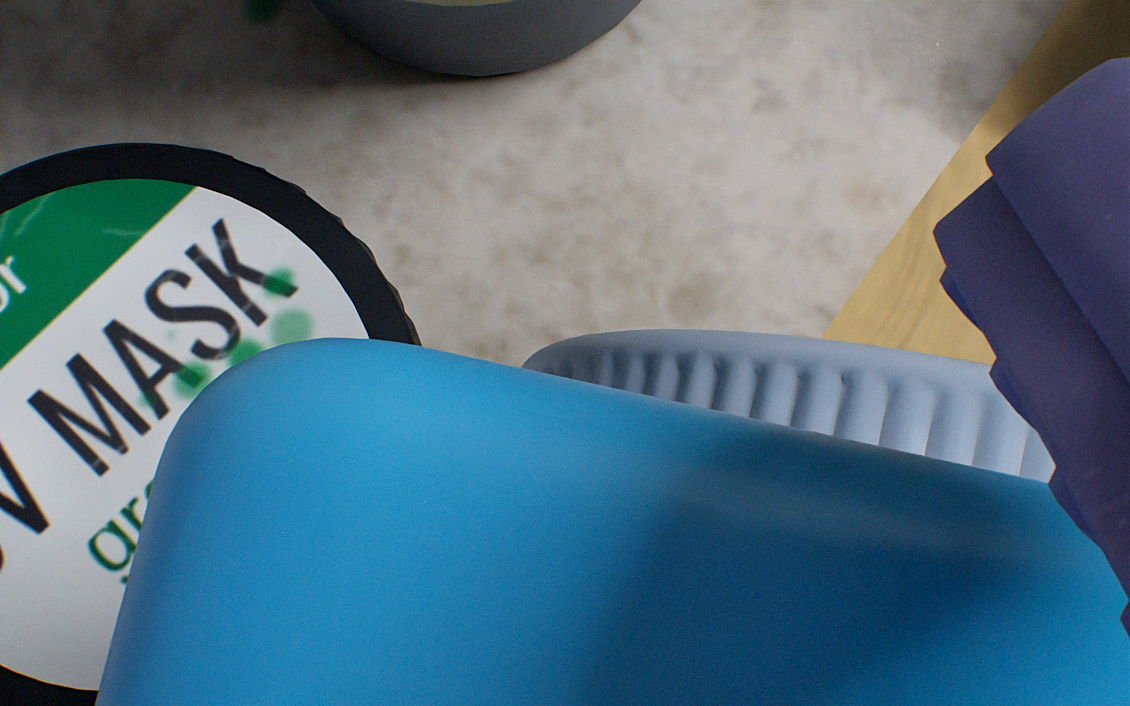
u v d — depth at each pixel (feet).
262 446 0.361
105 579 0.702
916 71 0.806
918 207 0.786
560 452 0.358
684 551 0.353
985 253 0.291
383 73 0.808
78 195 0.724
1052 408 0.256
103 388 0.713
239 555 0.358
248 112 0.806
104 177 0.726
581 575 0.352
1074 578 0.353
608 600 0.351
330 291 0.718
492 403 0.363
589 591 0.352
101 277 0.719
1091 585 0.353
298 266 0.719
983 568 0.353
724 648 0.350
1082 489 0.241
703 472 0.358
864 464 0.365
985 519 0.358
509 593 0.352
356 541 0.353
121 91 0.808
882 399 0.476
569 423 0.362
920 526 0.356
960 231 0.300
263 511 0.358
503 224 0.797
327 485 0.356
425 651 0.350
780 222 0.797
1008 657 0.349
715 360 0.492
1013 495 0.364
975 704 0.348
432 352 0.376
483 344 0.790
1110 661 0.349
